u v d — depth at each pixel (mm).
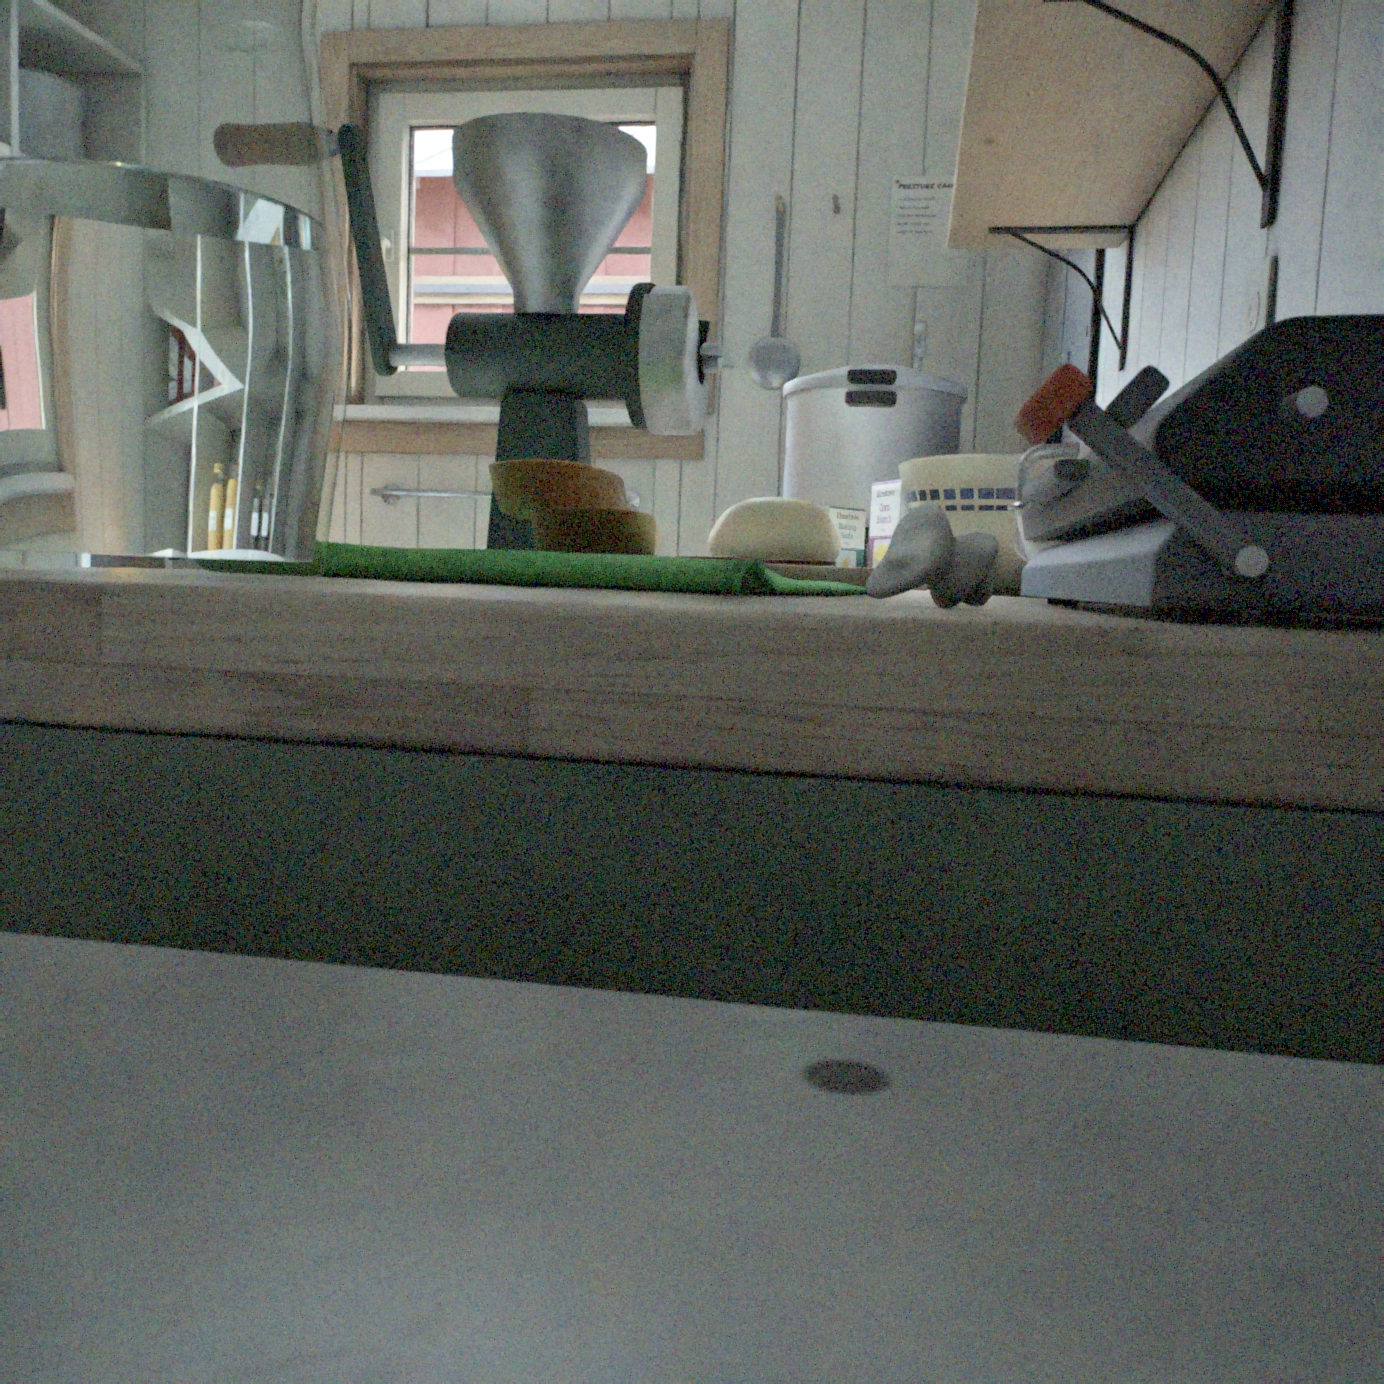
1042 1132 162
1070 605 622
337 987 206
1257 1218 142
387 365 955
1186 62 1107
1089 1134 162
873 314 2668
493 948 298
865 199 2650
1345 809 264
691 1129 159
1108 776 270
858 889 281
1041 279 2604
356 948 304
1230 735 265
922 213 2631
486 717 293
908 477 1196
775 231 2688
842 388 2150
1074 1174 151
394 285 2905
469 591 355
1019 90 1184
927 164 2623
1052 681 270
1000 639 271
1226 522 300
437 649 294
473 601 292
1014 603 610
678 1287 123
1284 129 953
